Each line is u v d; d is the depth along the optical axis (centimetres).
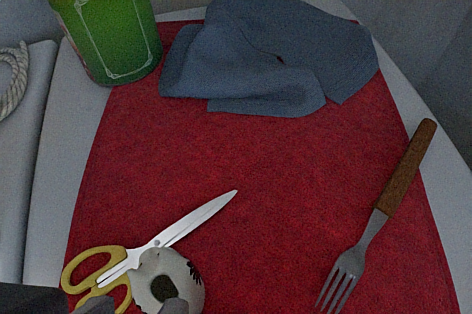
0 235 23.2
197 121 28.0
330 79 29.9
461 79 71.4
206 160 25.8
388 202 21.9
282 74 27.1
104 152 26.7
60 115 29.9
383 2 57.7
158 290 20.0
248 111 28.1
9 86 31.7
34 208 24.6
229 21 32.6
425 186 24.2
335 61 31.5
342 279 20.3
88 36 25.1
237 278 20.7
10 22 44.0
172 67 31.3
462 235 21.9
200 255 21.6
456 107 75.8
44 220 23.9
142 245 22.1
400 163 23.4
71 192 25.1
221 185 24.5
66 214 24.1
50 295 5.3
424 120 25.1
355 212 22.9
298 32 34.4
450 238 21.8
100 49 26.5
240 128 27.4
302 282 20.4
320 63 31.3
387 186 22.5
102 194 24.5
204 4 51.5
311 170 24.9
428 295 19.4
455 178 24.5
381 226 21.6
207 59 29.7
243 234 22.3
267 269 20.9
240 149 26.3
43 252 22.4
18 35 46.8
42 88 33.4
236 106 28.5
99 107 30.2
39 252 22.4
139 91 30.5
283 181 24.5
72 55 35.2
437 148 26.2
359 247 21.1
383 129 26.9
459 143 77.6
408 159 23.4
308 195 23.8
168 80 30.1
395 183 22.5
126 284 20.1
